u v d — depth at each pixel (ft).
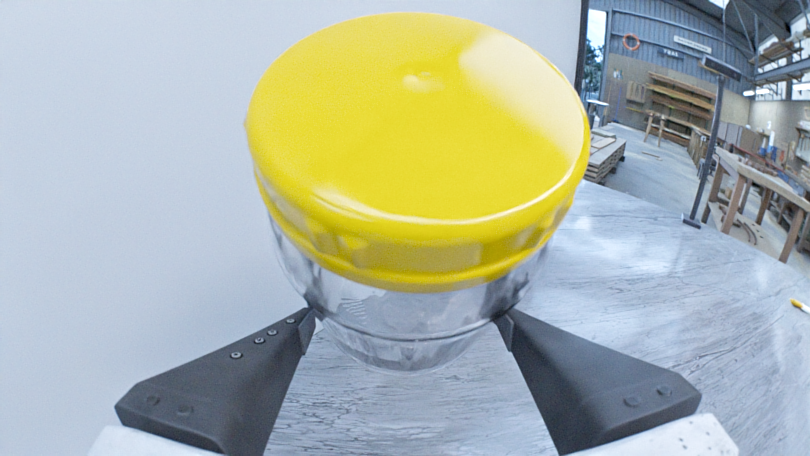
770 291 1.333
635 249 1.813
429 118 0.223
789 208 10.347
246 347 0.320
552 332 0.357
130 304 0.582
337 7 0.765
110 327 0.541
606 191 2.759
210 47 0.565
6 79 0.191
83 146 0.413
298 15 0.693
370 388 0.950
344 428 0.814
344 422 0.832
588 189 2.752
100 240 0.494
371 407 0.888
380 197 0.188
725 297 1.335
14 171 0.276
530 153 0.212
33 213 0.339
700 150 17.075
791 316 1.056
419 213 0.184
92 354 0.499
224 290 0.797
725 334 1.074
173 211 0.629
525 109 0.235
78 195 0.429
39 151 0.324
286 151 0.204
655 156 17.831
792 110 10.121
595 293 1.417
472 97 0.238
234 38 0.598
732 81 21.800
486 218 0.185
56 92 0.319
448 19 0.307
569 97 0.249
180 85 0.547
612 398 0.211
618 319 1.248
